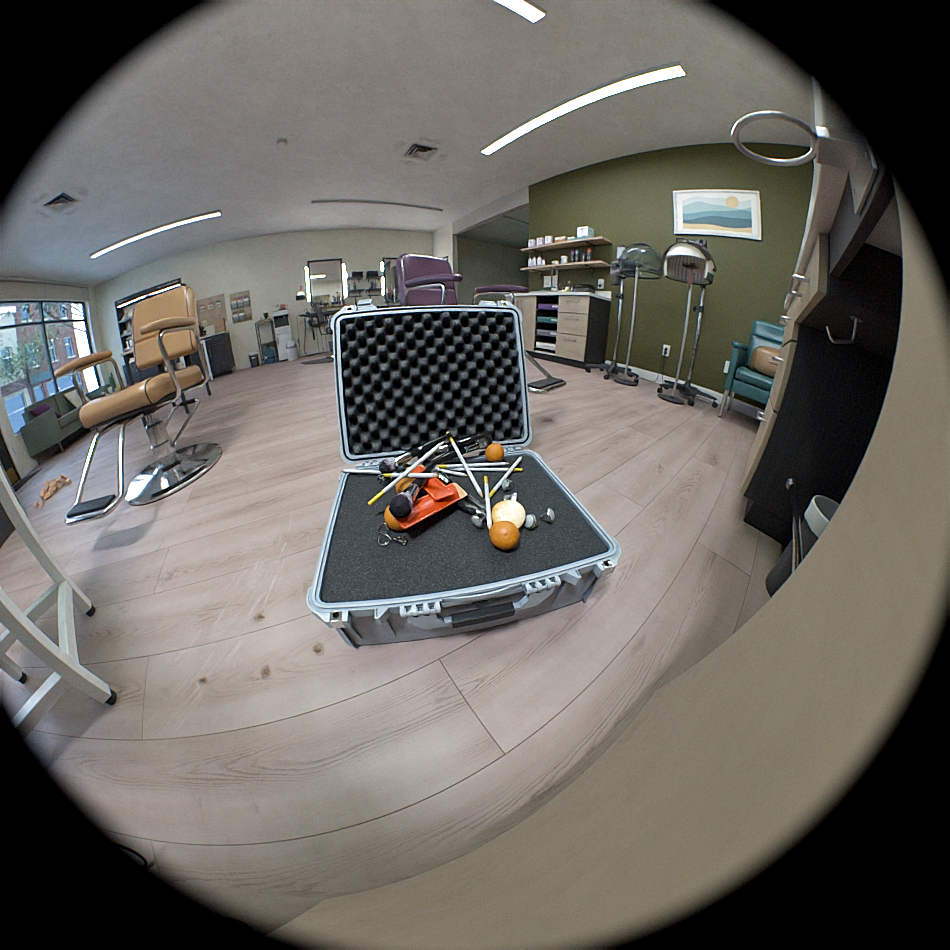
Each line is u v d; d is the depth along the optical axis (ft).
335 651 1.280
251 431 4.397
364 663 1.236
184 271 9.783
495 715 0.990
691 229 4.963
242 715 0.794
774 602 0.363
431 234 17.494
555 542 1.452
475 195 10.818
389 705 1.031
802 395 1.229
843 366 0.779
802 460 1.320
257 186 6.365
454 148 6.473
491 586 1.182
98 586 1.056
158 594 1.286
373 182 8.688
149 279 8.443
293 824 0.365
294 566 1.832
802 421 1.274
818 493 1.172
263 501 2.545
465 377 2.250
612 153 5.337
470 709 1.026
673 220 5.312
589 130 4.423
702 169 3.499
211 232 8.558
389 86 3.017
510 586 1.187
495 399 2.320
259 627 1.323
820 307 0.574
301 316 14.880
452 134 5.570
